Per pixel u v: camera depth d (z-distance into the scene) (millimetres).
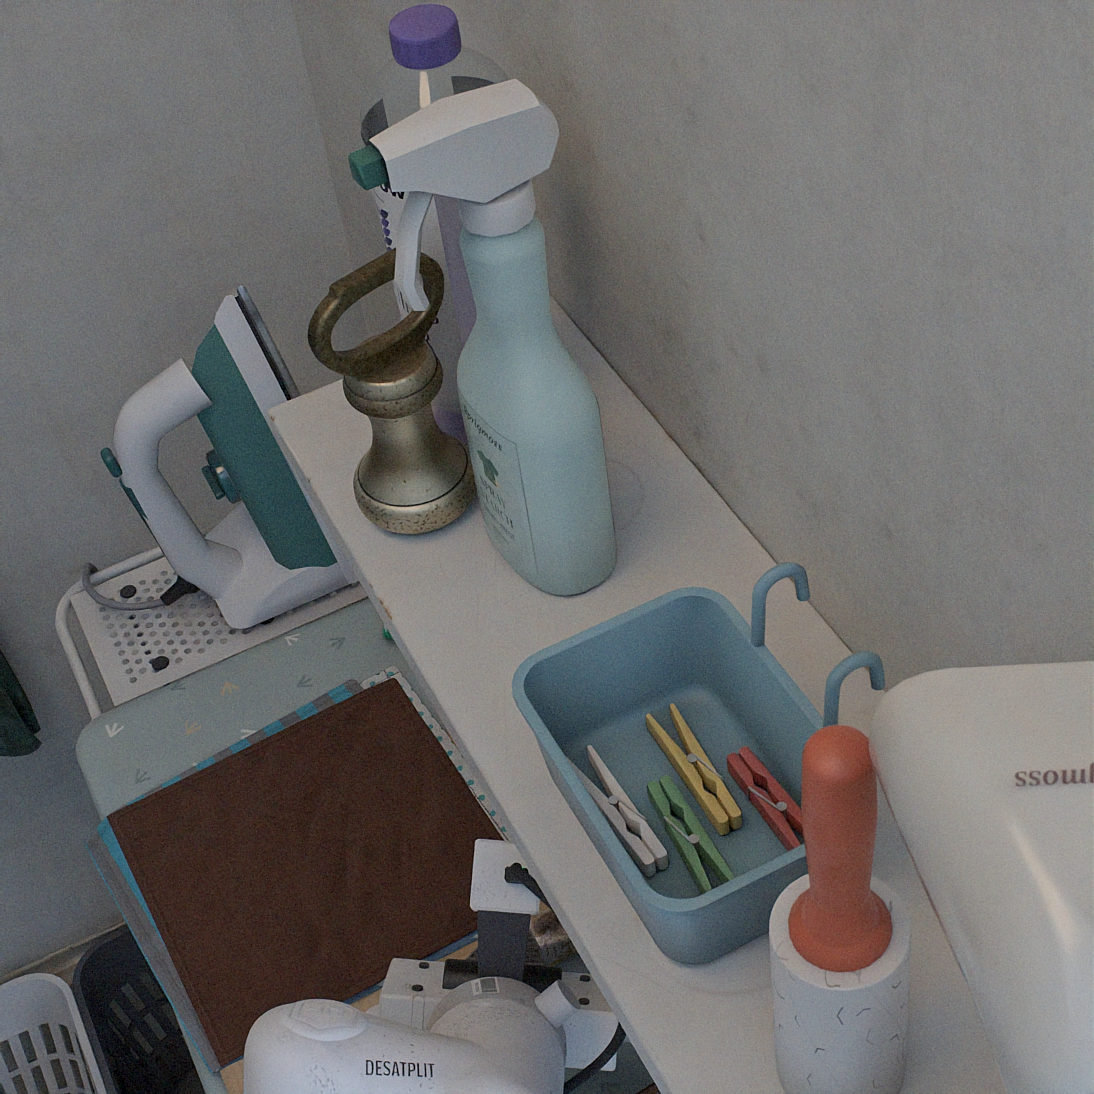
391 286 1533
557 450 876
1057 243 601
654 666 873
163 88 1462
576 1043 987
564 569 931
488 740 888
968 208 643
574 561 928
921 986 770
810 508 883
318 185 1581
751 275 839
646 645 863
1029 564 703
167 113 1476
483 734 891
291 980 1206
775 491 916
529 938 1117
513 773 872
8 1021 1984
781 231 791
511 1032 902
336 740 1349
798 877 766
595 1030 986
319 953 1218
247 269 1600
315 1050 847
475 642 934
